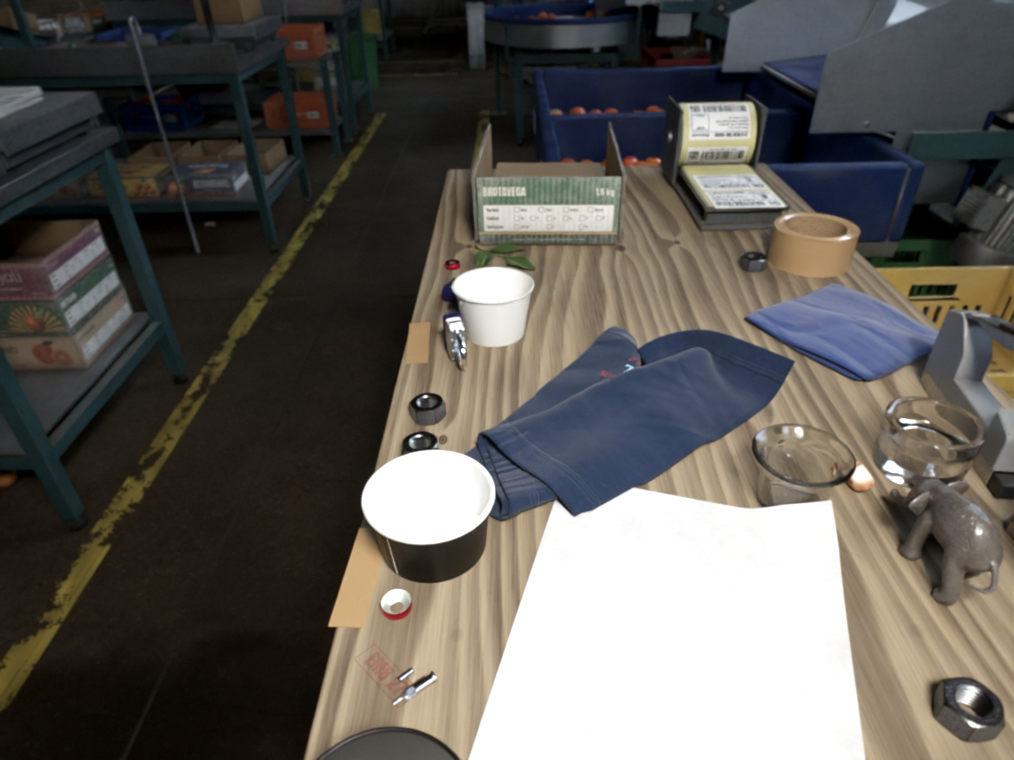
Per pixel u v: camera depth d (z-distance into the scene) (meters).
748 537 0.508
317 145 4.673
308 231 3.357
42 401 1.747
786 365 0.648
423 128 4.992
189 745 1.254
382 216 3.505
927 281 1.372
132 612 1.503
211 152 3.521
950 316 0.619
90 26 4.484
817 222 0.919
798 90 2.122
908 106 1.530
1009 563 0.484
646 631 0.444
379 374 2.274
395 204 3.651
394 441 0.616
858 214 1.474
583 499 0.534
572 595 0.469
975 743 0.380
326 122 4.384
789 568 0.483
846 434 0.608
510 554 0.503
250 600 1.522
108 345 1.966
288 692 1.336
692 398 0.627
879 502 0.537
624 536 0.512
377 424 2.046
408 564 0.471
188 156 3.248
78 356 1.843
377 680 0.421
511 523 0.528
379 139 4.765
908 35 1.448
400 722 0.399
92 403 1.767
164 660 1.402
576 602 0.464
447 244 0.991
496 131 4.871
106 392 1.828
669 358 0.652
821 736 0.384
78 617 1.496
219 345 2.458
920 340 0.719
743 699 0.403
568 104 2.457
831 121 1.550
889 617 0.449
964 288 1.380
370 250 3.143
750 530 0.514
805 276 0.875
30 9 7.241
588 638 0.440
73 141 1.731
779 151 1.973
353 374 2.278
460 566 0.480
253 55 2.842
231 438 2.008
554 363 0.718
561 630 0.446
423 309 0.826
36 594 1.551
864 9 2.097
